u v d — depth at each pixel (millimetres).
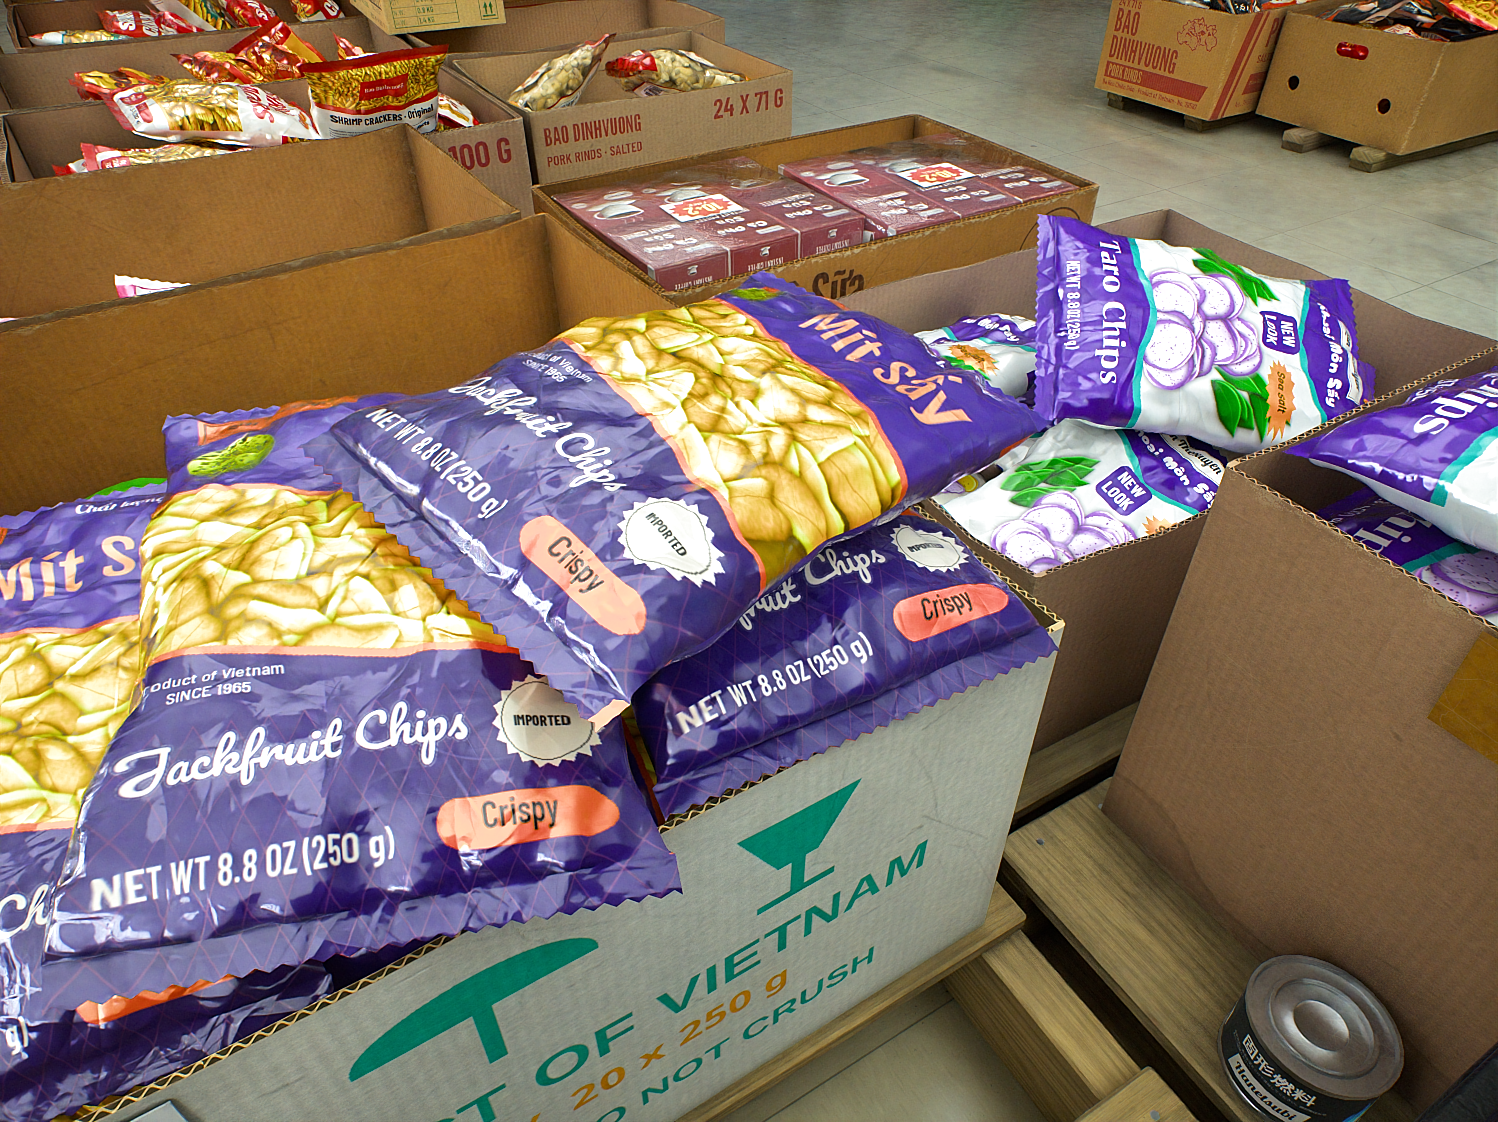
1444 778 520
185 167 1145
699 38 1734
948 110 2739
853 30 3509
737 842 462
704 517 399
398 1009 394
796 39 3404
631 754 521
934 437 471
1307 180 2283
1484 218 2092
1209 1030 650
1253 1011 601
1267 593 578
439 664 395
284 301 911
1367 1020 595
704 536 396
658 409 438
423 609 411
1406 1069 611
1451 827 526
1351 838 583
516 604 387
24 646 453
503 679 398
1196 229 1186
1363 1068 573
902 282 1065
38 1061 382
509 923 403
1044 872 740
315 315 933
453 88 1520
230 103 1329
